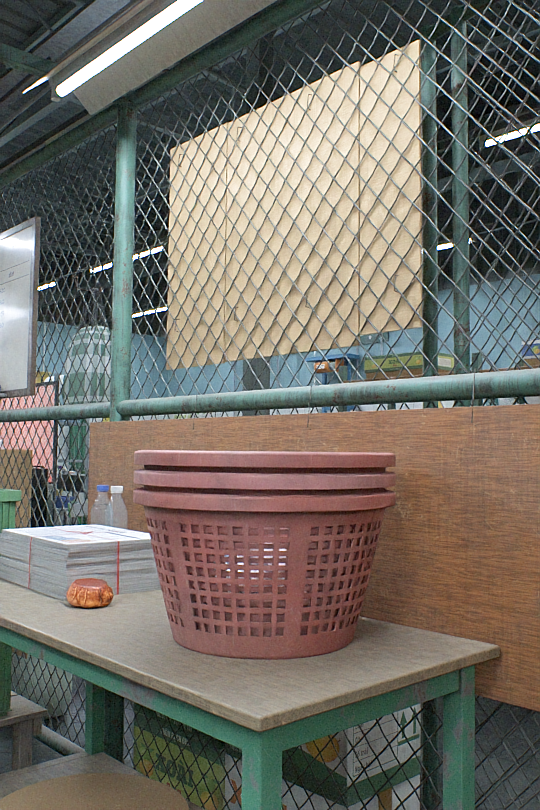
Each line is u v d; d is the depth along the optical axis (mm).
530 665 1292
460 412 1420
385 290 1658
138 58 1990
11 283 2985
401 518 1507
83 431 9708
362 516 1242
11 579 1906
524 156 6852
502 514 1346
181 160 2233
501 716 3082
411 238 1613
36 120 5978
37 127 8404
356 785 1731
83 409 2474
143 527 2162
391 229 1654
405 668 1171
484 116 7220
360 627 1446
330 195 1792
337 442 1641
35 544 1813
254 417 1840
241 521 1175
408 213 1617
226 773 1947
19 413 2821
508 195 6994
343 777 1715
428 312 1774
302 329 1829
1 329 3031
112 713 2271
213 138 2123
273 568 1185
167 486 1213
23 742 2174
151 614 1542
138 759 2308
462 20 1733
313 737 1059
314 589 1208
